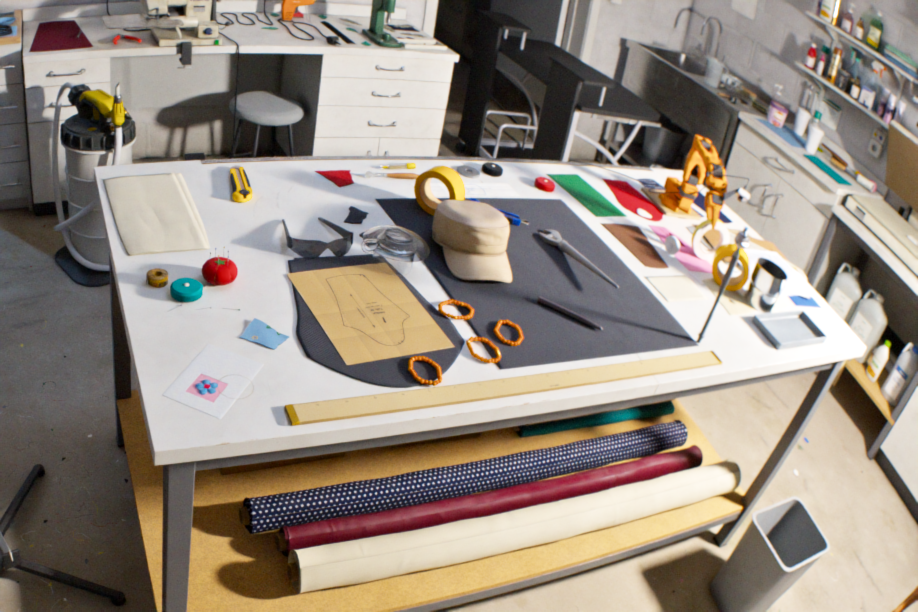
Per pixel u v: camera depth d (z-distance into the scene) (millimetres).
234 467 2035
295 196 1750
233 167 1829
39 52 2865
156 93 3619
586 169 2018
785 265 1695
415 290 1479
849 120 2580
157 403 1226
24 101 3099
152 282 1455
